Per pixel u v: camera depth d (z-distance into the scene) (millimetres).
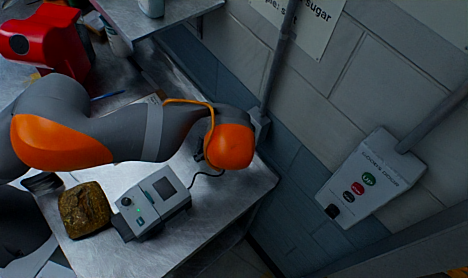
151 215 909
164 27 730
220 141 713
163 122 667
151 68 1349
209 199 1077
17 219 941
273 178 1110
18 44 969
